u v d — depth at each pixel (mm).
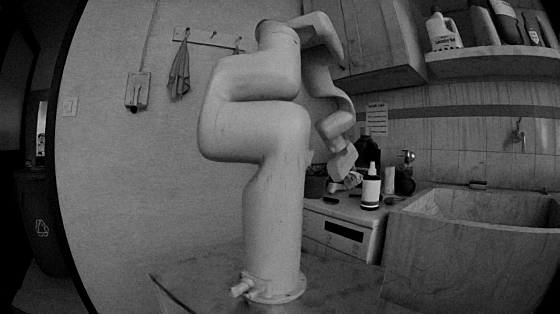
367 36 793
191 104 860
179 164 843
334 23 936
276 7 1071
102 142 651
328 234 629
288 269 299
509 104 424
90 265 578
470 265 258
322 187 774
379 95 1073
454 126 709
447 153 747
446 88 725
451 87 700
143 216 753
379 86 996
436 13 573
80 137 589
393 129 1011
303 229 729
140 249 735
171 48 786
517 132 370
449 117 729
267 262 292
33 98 2912
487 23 334
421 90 849
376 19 734
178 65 765
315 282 341
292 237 300
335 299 282
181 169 848
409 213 441
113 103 669
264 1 1025
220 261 415
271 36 360
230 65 335
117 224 684
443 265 324
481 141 584
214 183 931
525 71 275
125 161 712
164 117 799
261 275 295
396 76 804
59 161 527
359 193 842
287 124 283
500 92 460
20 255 458
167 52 779
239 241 530
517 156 401
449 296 281
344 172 767
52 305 416
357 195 757
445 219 354
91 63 583
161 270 340
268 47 350
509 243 175
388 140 1040
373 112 1115
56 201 501
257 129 287
